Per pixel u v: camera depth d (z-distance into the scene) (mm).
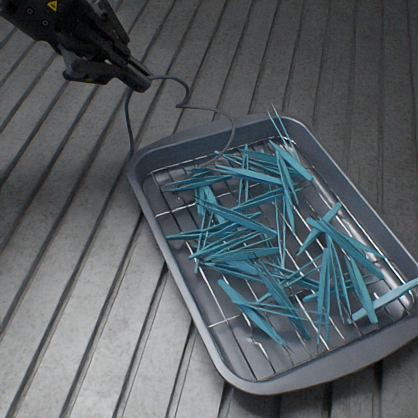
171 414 539
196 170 679
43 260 641
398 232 628
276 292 572
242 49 946
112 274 631
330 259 601
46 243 664
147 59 917
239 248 617
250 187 711
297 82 889
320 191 728
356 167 762
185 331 586
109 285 621
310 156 746
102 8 595
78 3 565
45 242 660
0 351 564
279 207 707
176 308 605
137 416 525
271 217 695
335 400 541
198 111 831
